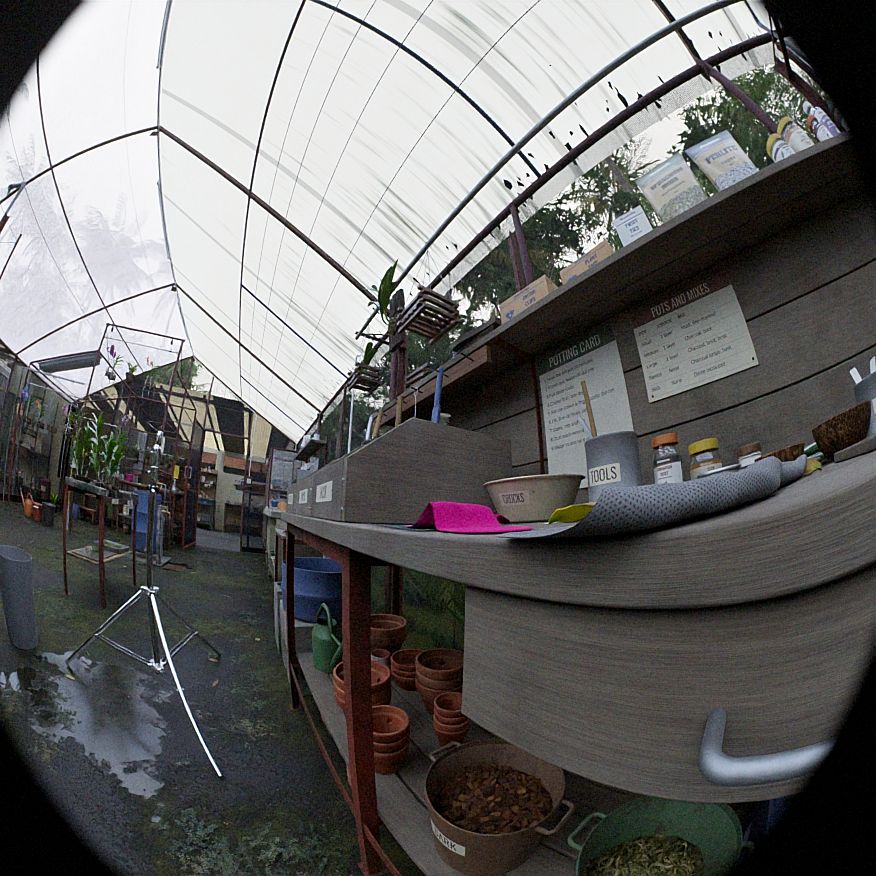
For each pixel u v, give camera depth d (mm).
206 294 2994
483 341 846
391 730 537
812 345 173
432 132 1080
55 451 2415
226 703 809
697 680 57
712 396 410
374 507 515
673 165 387
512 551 154
